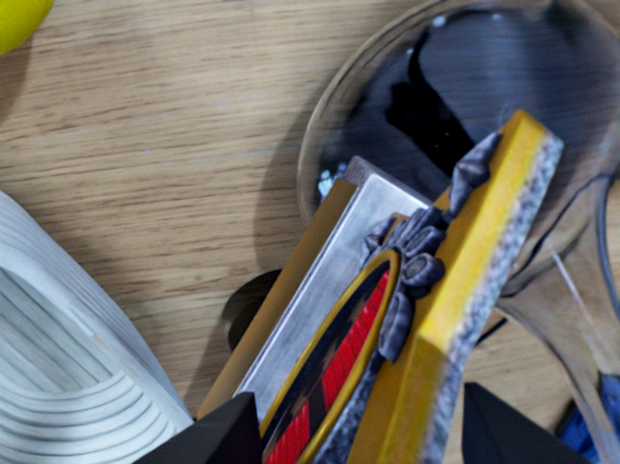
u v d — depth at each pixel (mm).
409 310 85
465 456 83
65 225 392
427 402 74
